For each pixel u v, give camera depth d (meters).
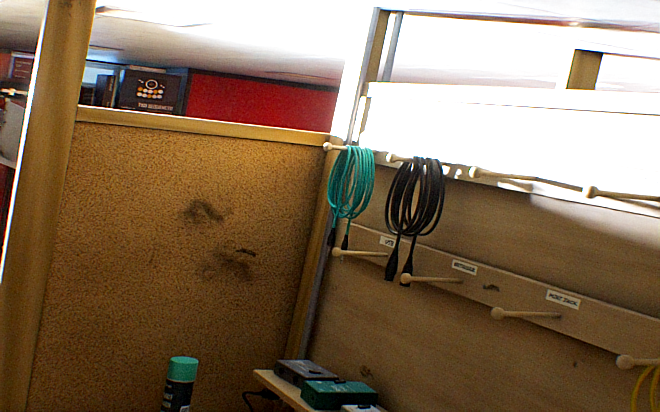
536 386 1.514
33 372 2.098
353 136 2.162
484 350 1.644
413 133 1.938
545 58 2.845
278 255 2.267
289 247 2.274
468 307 1.700
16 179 2.015
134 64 7.310
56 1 1.961
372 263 2.016
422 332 1.818
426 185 1.730
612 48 2.359
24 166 2.000
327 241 1.997
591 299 1.407
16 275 2.037
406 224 1.797
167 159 2.121
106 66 7.536
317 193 2.274
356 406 1.812
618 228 1.402
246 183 2.202
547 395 1.489
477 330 1.668
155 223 2.138
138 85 6.649
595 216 1.447
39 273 2.055
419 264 1.814
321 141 2.245
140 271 2.147
